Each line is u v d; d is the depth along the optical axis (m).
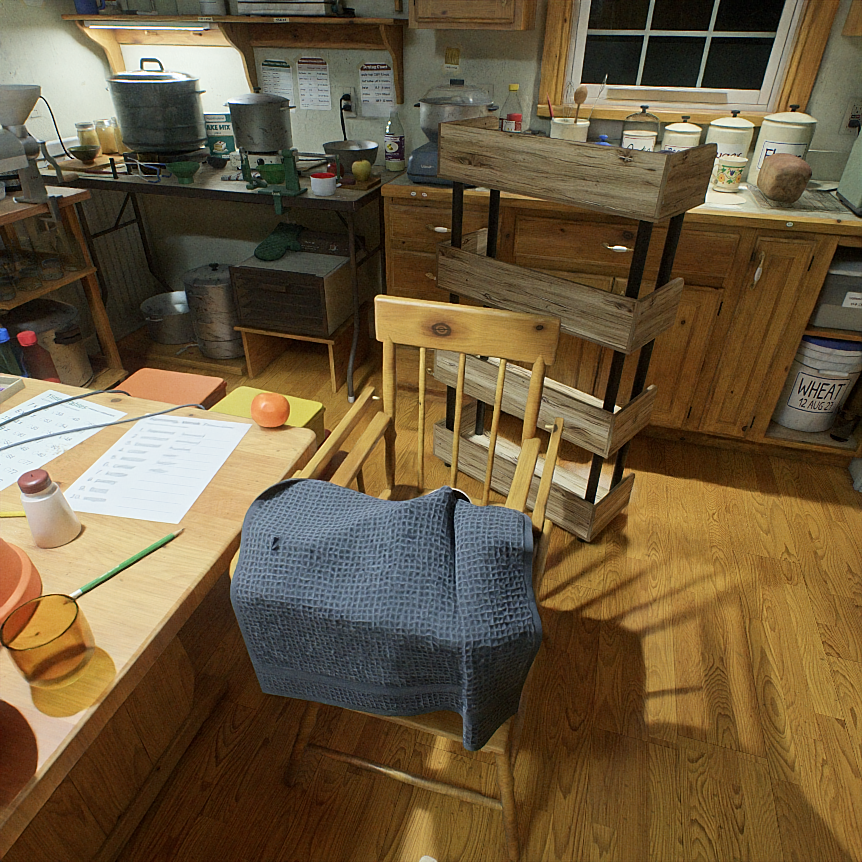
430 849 1.221
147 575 0.831
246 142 2.477
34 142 2.011
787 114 2.060
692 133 2.169
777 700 1.501
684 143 2.182
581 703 1.488
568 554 1.907
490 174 1.593
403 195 2.120
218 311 2.750
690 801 1.303
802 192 1.858
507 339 1.070
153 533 0.899
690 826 1.262
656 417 2.304
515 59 2.353
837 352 2.079
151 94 2.333
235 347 2.872
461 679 0.781
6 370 2.139
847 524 2.039
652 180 1.316
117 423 1.138
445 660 0.761
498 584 0.760
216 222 3.107
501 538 0.772
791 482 2.225
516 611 0.758
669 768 1.360
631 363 2.226
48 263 2.325
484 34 2.338
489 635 0.735
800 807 1.295
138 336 3.182
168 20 2.413
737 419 2.218
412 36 2.410
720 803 1.300
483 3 2.010
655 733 1.427
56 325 2.268
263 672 0.882
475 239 1.935
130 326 3.218
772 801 1.305
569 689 1.519
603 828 1.257
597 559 1.891
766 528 2.018
